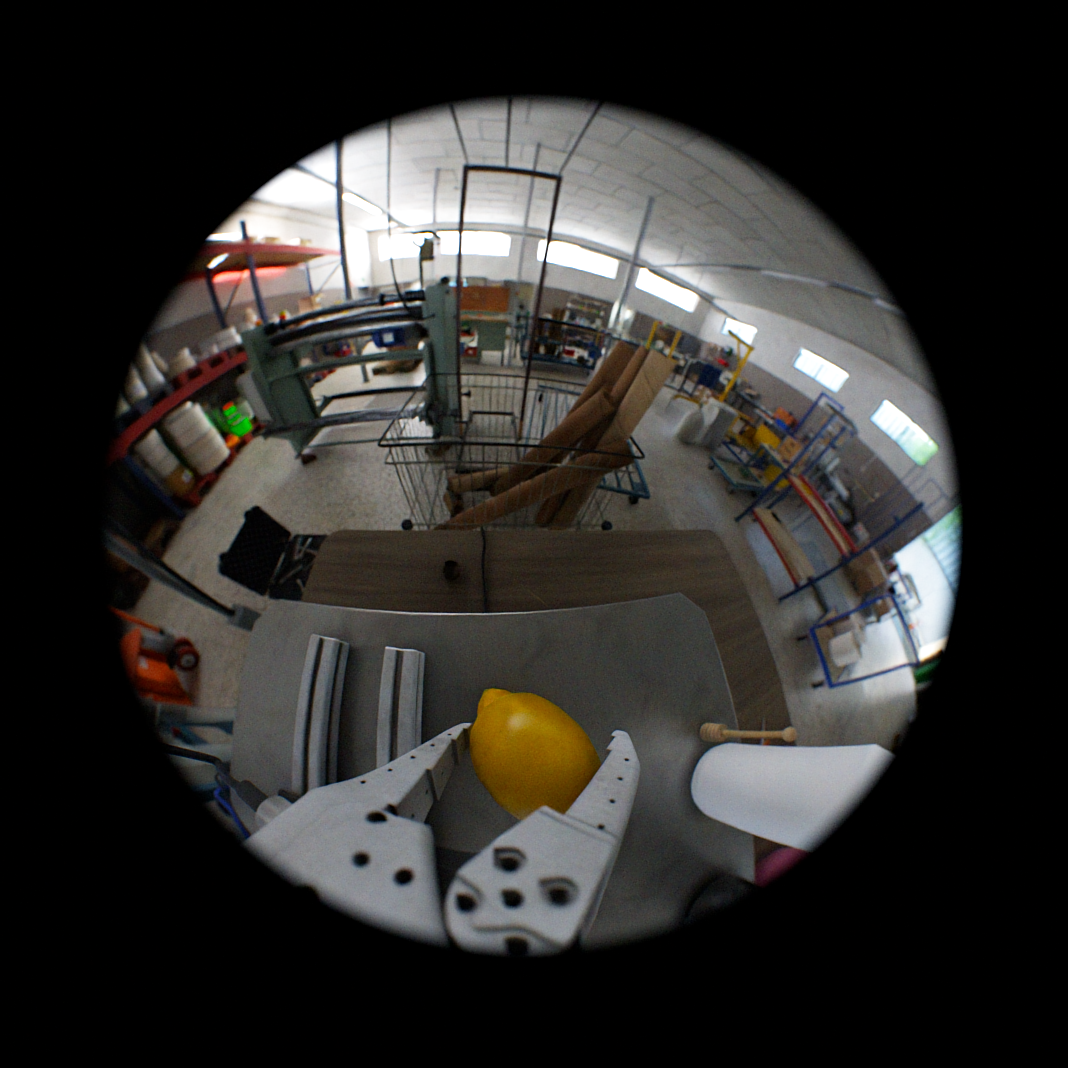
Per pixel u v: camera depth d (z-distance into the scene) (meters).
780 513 2.402
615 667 0.204
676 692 0.188
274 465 1.571
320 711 0.112
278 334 0.877
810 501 1.164
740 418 5.979
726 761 0.109
